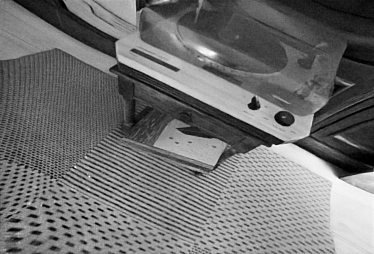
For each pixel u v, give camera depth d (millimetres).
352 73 669
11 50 917
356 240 889
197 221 739
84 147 769
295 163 1018
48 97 835
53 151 727
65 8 984
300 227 837
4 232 597
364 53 632
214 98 345
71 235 613
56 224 618
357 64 646
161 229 692
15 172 663
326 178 1032
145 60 349
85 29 994
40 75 882
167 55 372
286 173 969
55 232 609
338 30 585
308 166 1040
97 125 832
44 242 597
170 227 703
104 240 627
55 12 996
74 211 646
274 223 816
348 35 587
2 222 604
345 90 723
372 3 610
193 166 562
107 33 985
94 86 930
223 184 847
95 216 656
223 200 810
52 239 601
